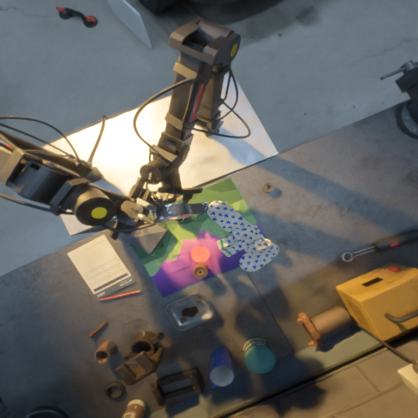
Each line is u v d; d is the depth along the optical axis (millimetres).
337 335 674
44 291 693
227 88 510
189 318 676
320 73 1638
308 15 1659
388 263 677
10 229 1605
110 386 667
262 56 1647
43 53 1662
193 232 696
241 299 687
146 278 692
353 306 613
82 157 746
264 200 700
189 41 371
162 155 515
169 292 689
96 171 714
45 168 308
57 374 681
